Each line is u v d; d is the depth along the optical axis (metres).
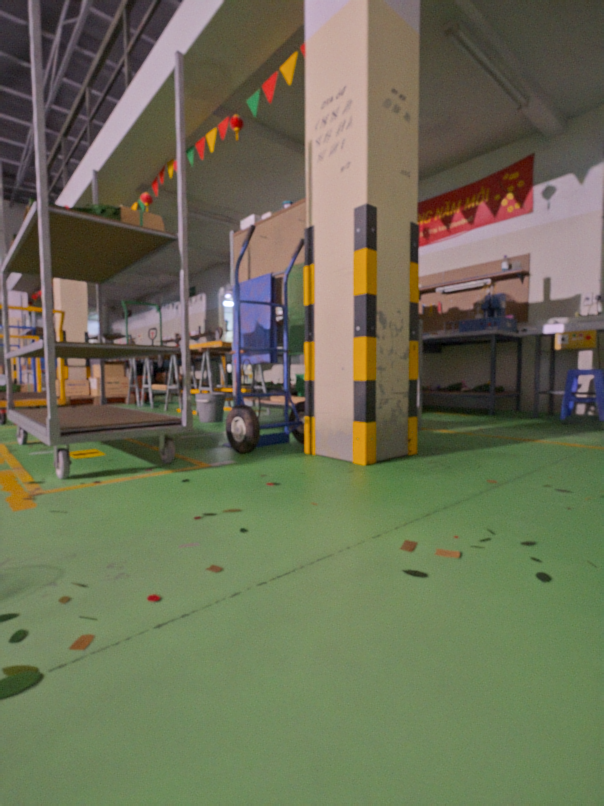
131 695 0.527
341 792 0.403
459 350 5.113
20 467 1.859
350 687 0.539
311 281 2.055
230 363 9.844
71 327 6.564
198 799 0.397
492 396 4.095
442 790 0.404
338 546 0.984
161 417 1.936
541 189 4.333
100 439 1.600
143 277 10.604
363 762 0.434
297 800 0.395
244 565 0.888
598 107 3.928
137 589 0.790
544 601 0.739
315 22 1.952
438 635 0.645
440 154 4.763
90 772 0.424
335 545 0.990
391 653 0.604
